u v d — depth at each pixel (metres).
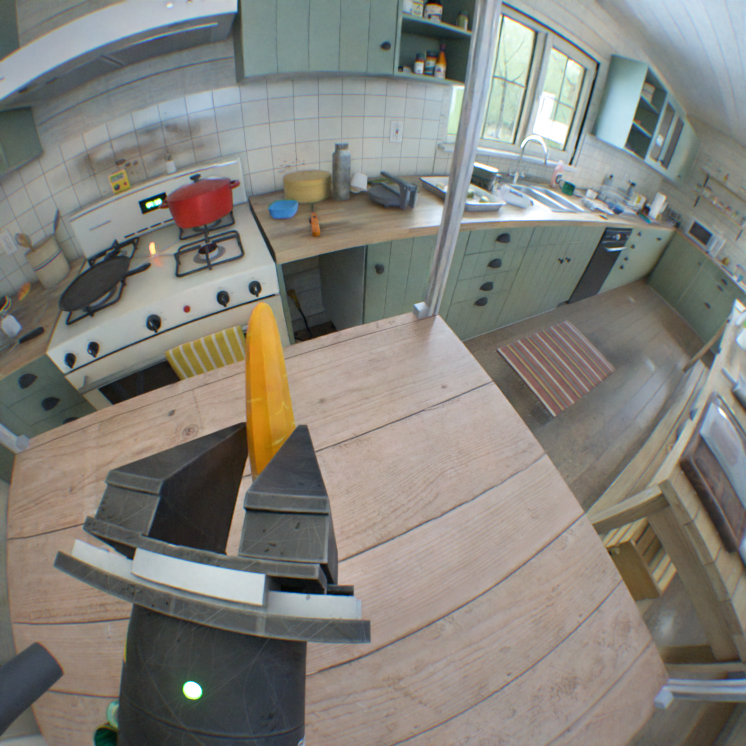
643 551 0.887
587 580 0.360
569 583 0.361
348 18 0.515
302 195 1.047
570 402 1.643
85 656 0.216
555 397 1.663
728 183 1.412
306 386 0.587
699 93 0.803
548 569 0.381
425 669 0.296
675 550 0.437
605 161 1.764
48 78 0.224
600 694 0.220
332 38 0.564
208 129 0.833
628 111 1.094
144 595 0.052
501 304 1.667
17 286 0.750
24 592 0.238
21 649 0.158
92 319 0.636
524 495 0.464
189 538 0.091
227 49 0.609
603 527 0.671
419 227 0.968
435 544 0.416
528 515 0.441
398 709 0.255
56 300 0.709
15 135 0.308
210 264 0.746
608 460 1.404
